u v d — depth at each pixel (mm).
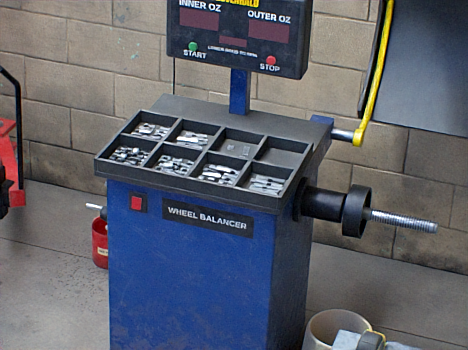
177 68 4624
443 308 4468
